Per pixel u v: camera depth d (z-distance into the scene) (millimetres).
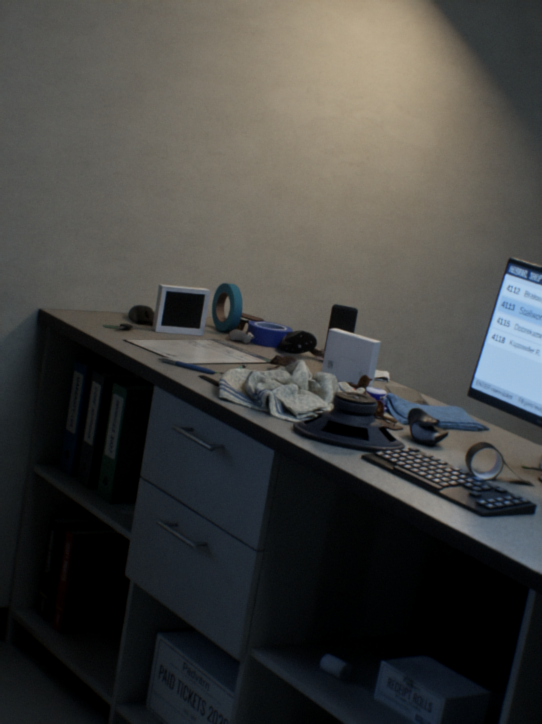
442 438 3609
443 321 5147
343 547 3651
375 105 4806
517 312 3483
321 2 4619
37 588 4568
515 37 5026
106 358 4067
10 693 4233
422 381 5161
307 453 3366
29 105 4222
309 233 4792
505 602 3759
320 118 4714
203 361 4045
